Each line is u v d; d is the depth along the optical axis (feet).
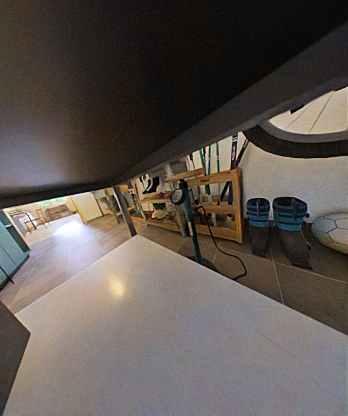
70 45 0.195
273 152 1.015
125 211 2.371
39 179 0.900
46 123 0.352
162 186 3.647
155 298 1.019
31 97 0.264
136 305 1.001
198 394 0.526
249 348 0.617
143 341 0.755
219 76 0.343
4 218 4.229
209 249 2.380
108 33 0.192
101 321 0.944
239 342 0.647
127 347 0.746
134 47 0.220
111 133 0.503
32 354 0.840
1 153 0.444
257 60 0.321
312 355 0.550
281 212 1.783
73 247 4.485
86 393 0.608
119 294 1.154
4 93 0.241
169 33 0.213
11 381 0.707
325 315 1.075
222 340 0.671
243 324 0.714
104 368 0.680
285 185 2.186
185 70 0.295
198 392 0.530
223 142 2.673
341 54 0.292
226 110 0.503
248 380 0.528
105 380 0.635
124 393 0.578
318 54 0.313
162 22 0.196
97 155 0.714
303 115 1.759
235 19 0.217
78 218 13.238
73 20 0.169
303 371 0.516
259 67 0.348
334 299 1.166
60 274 2.867
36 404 0.614
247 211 2.228
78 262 3.230
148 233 3.978
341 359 0.521
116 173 1.494
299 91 0.355
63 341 0.872
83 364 0.720
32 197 1.377
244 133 1.111
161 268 1.358
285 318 0.694
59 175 0.931
